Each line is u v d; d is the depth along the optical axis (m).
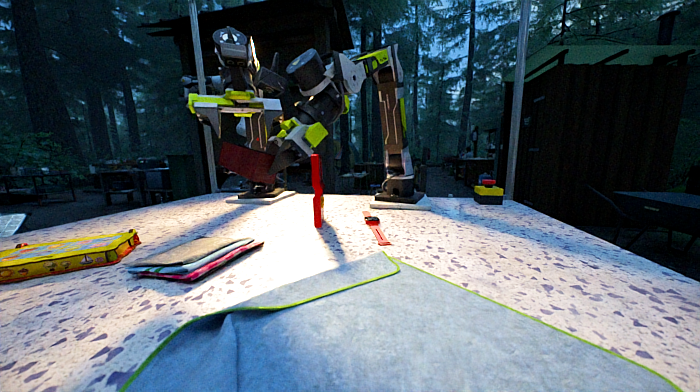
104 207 4.786
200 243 0.405
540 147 3.120
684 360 0.182
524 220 0.551
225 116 2.052
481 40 18.238
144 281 0.314
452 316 0.232
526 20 0.690
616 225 2.890
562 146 2.885
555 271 0.318
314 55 0.351
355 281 0.296
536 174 3.206
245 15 1.885
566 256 0.362
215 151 2.138
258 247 0.422
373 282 0.296
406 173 0.715
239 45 0.397
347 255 0.381
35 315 0.250
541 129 3.103
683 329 0.212
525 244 0.411
